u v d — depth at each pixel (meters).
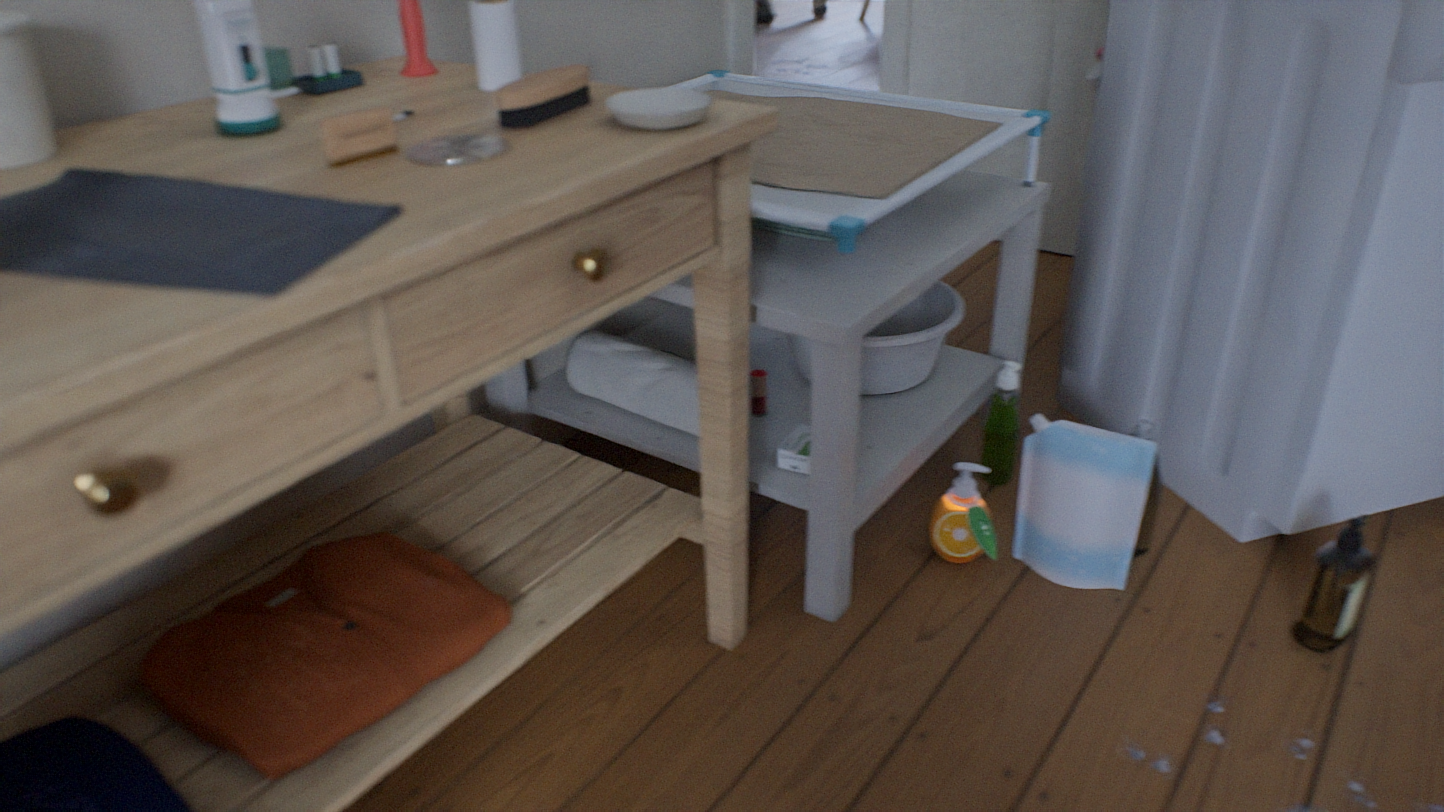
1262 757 1.375
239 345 0.751
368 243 0.866
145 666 1.190
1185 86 1.717
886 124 1.764
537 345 1.051
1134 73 1.823
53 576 0.717
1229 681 1.495
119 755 1.085
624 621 1.629
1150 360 1.908
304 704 1.132
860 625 1.611
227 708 1.134
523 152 1.092
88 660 1.252
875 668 1.530
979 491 1.921
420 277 0.869
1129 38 1.820
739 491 1.456
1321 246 1.523
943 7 2.841
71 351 0.698
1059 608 1.637
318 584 1.310
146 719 1.168
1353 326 1.514
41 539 0.704
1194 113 1.709
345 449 0.890
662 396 1.779
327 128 1.036
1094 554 1.645
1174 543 1.776
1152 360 1.903
